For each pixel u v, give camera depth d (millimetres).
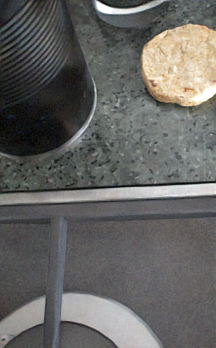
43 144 282
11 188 294
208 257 259
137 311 254
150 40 308
